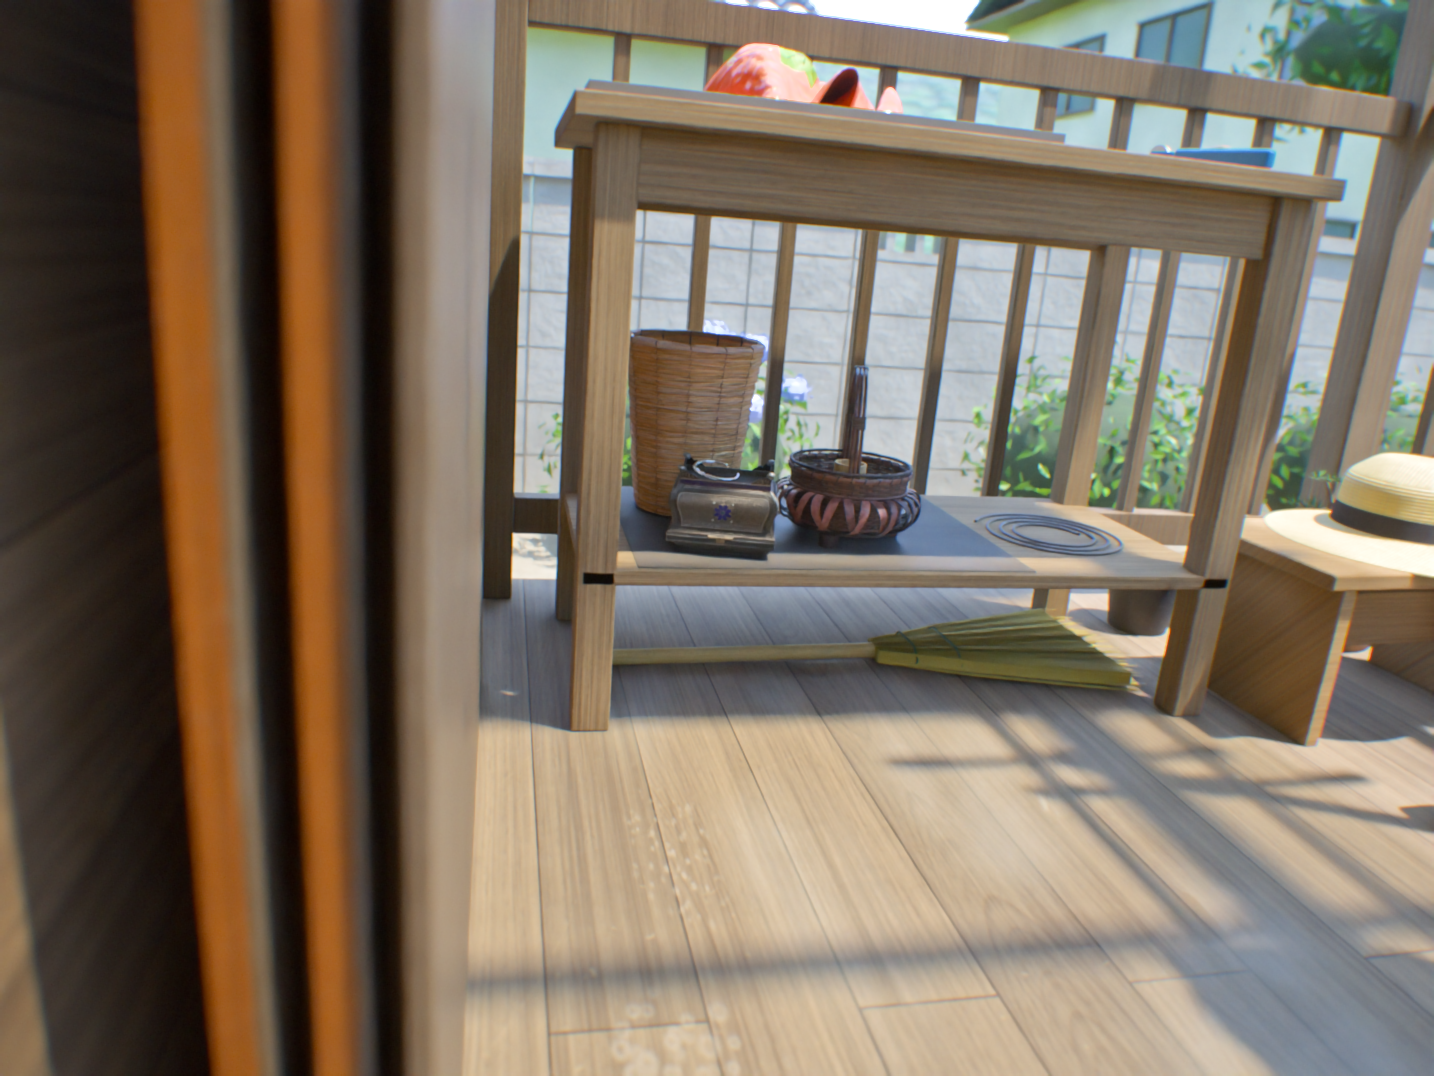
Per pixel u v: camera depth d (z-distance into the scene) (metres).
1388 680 1.549
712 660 1.405
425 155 0.266
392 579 0.375
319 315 0.283
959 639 1.504
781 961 0.834
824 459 1.410
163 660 0.504
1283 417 3.662
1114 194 1.147
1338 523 1.395
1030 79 1.551
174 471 0.287
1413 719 1.410
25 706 0.354
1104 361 1.584
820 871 0.960
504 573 1.583
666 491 1.355
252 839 0.323
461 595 0.531
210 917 0.328
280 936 0.364
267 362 0.329
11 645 0.343
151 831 0.489
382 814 0.384
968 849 1.015
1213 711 1.388
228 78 0.273
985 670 1.428
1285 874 1.011
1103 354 1.580
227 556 0.297
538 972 0.799
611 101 0.988
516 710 1.232
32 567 0.358
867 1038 0.758
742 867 0.957
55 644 0.378
